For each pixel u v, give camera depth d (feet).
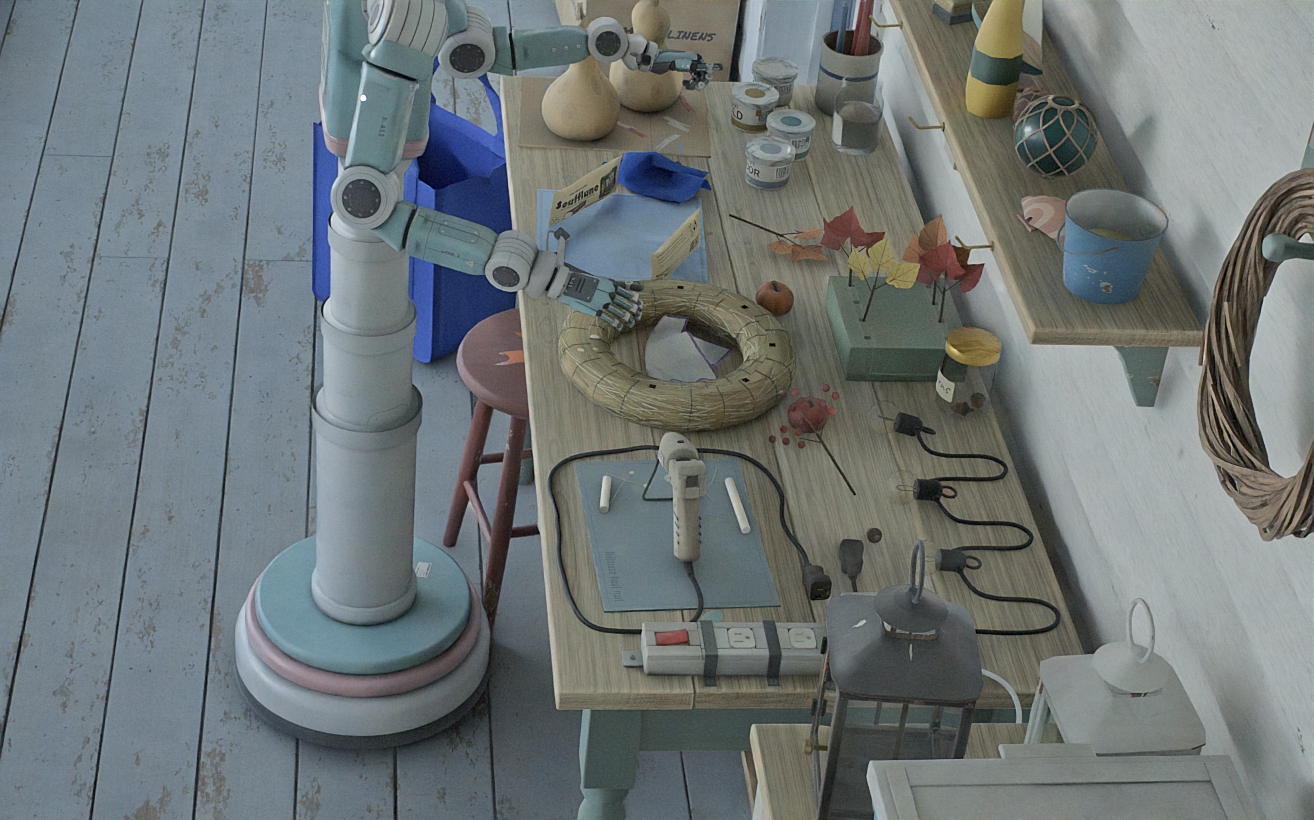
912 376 10.281
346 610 11.650
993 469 9.804
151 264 15.225
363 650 11.546
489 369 11.889
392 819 11.300
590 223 11.197
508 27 18.523
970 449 9.911
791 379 10.060
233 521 13.096
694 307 10.411
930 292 10.591
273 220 15.805
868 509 9.503
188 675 12.024
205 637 12.275
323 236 14.758
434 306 14.279
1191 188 8.129
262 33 18.084
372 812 11.329
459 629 11.766
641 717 8.782
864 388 10.228
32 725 11.633
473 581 12.831
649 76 11.973
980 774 6.945
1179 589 8.151
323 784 11.458
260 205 15.951
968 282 10.213
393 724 11.592
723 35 17.578
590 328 10.145
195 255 15.360
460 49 10.746
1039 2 9.054
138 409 13.894
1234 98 7.772
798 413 9.854
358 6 9.767
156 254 15.330
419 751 11.702
